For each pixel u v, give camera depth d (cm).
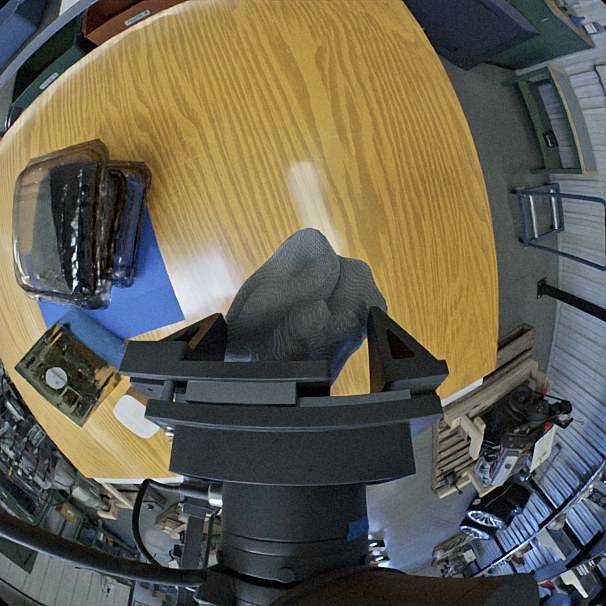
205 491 8.9
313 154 41.1
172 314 46.7
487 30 50.2
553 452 170.2
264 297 14.1
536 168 122.8
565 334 158.1
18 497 96.1
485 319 56.4
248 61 33.3
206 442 7.4
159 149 36.9
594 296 115.2
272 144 39.7
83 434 53.7
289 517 6.0
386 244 47.6
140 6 27.3
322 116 38.9
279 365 8.9
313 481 6.6
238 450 7.3
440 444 168.9
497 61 85.6
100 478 61.3
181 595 20.0
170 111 34.7
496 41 54.3
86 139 32.5
